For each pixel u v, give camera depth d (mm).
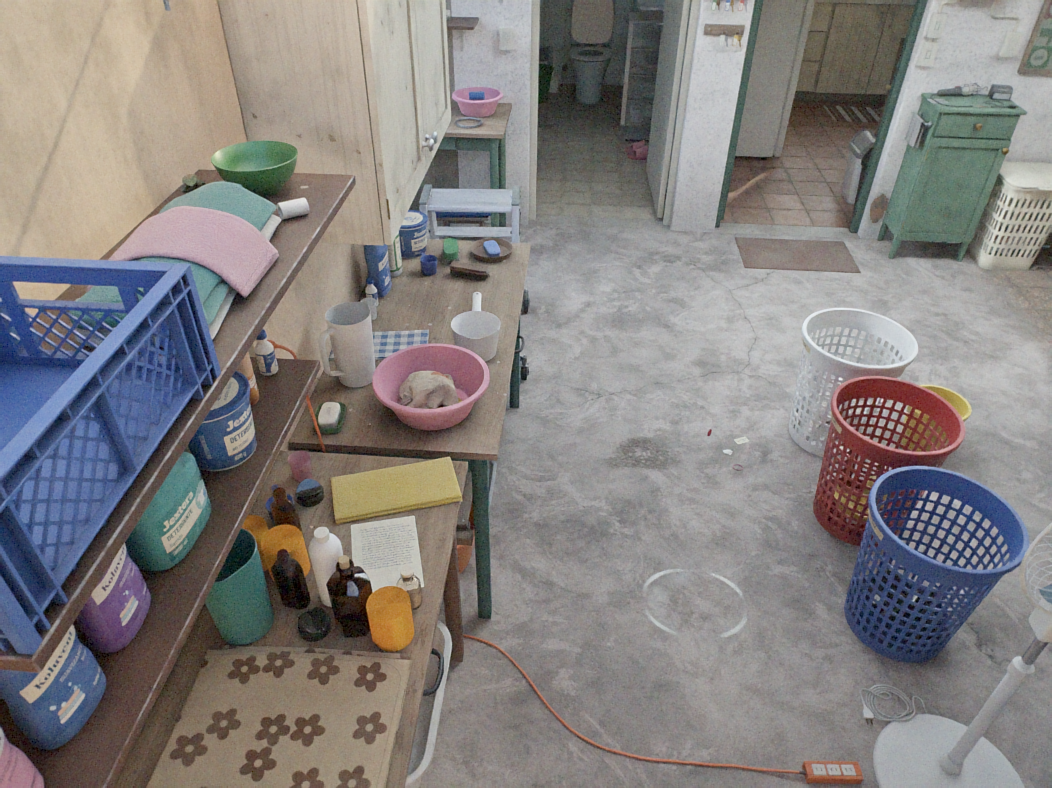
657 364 3615
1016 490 2956
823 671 2331
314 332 2186
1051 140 4238
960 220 4287
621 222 4852
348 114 1616
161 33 1310
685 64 4223
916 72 4083
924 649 2298
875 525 2183
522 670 2322
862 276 4308
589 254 4502
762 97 5421
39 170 1032
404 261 2816
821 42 6539
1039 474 3028
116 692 1020
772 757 2119
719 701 2252
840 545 2731
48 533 718
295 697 1403
